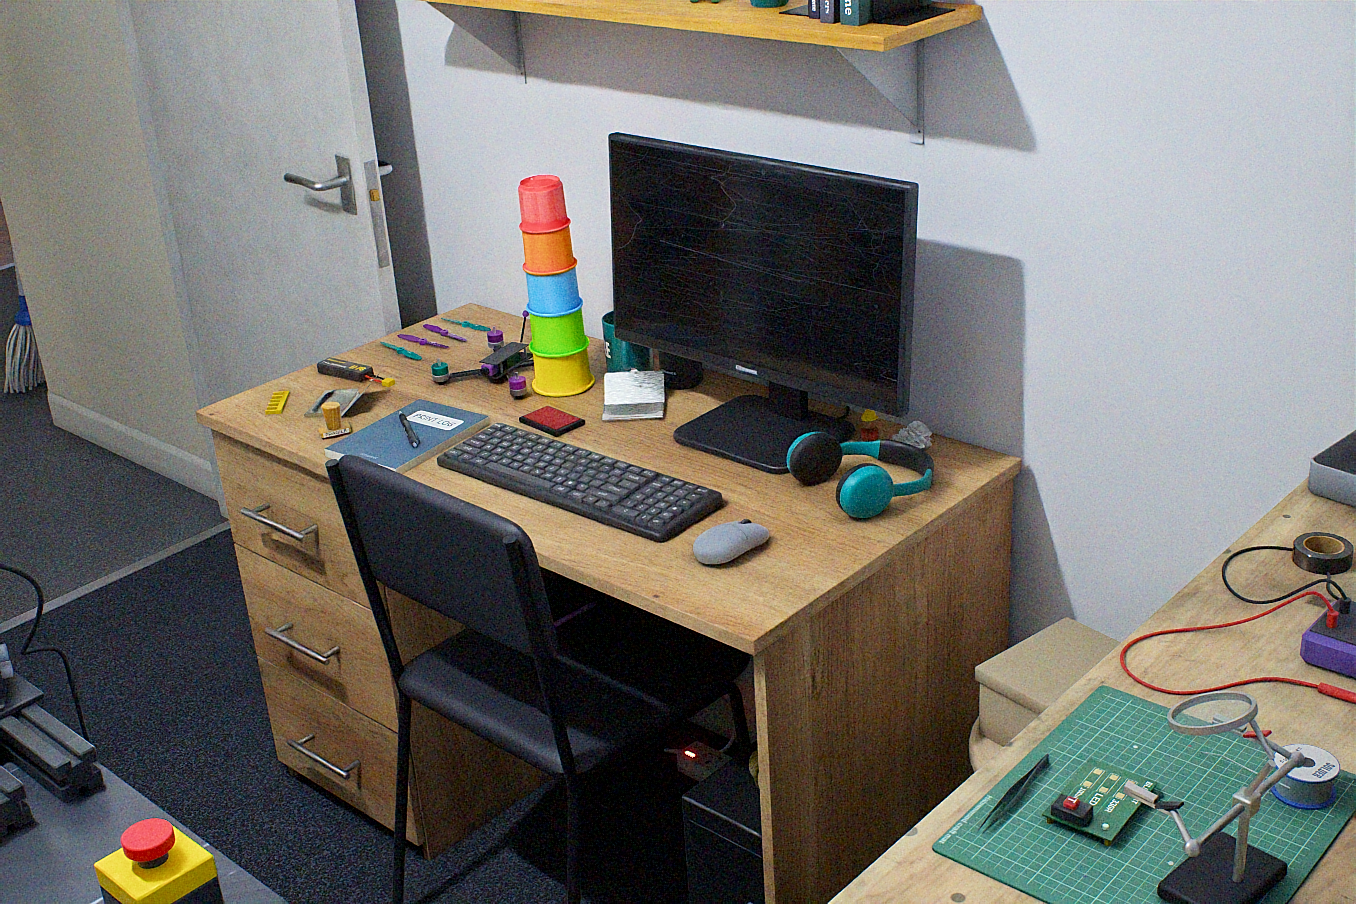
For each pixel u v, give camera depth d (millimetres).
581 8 2276
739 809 2228
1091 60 2022
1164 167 2007
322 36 2777
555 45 2655
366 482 2202
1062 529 2315
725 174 2262
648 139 2349
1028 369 2255
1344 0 1791
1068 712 1465
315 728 2796
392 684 2560
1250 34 1875
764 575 2043
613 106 2616
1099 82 2025
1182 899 1217
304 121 2924
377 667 2571
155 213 3743
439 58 2864
